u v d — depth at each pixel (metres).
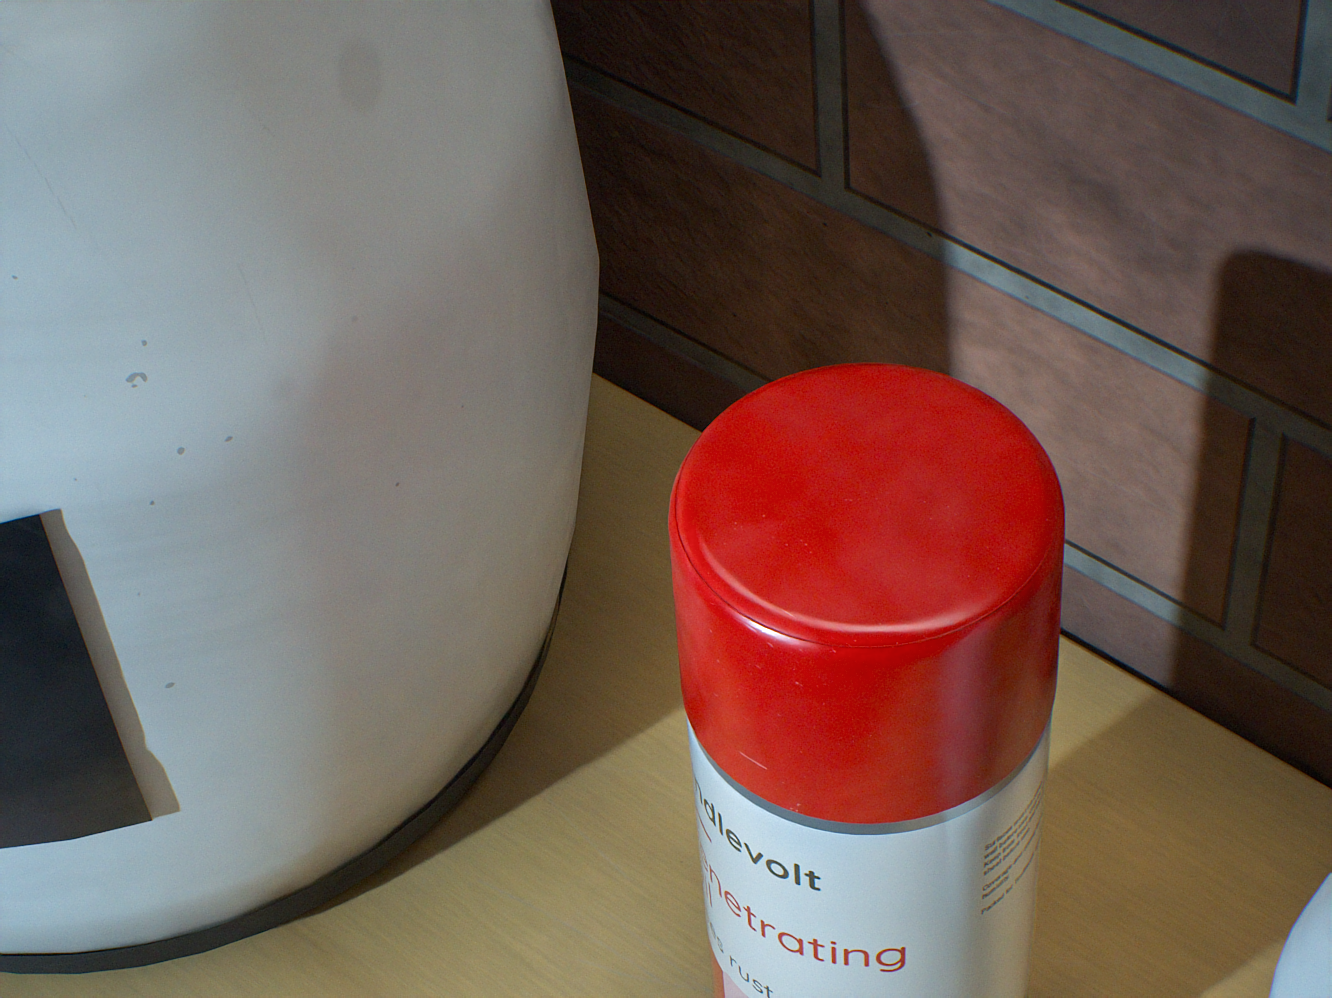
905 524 0.414
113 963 0.578
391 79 0.463
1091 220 0.523
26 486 0.447
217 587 0.477
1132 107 0.493
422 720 0.550
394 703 0.535
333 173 0.455
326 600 0.494
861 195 0.570
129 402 0.446
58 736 0.488
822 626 0.404
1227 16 0.460
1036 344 0.561
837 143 0.563
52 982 0.591
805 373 0.438
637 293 0.658
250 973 0.587
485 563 0.529
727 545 0.416
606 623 0.638
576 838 0.600
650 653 0.631
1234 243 0.498
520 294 0.502
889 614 0.404
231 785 0.522
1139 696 0.607
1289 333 0.504
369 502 0.487
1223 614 0.577
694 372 0.664
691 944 0.579
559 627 0.639
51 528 0.453
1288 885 0.571
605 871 0.594
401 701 0.537
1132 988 0.559
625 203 0.635
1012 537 0.410
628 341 0.675
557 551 0.579
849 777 0.426
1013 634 0.410
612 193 0.636
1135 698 0.607
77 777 0.498
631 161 0.621
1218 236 0.500
